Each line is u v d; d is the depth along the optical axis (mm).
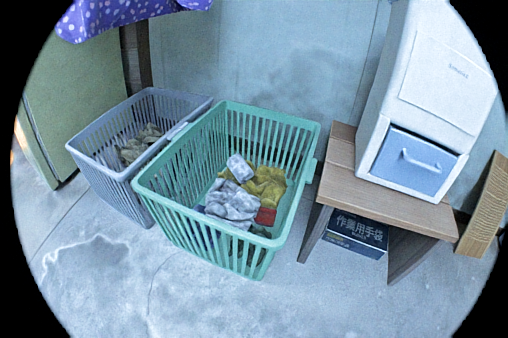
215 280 555
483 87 218
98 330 361
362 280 575
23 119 409
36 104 452
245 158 948
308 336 451
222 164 870
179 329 433
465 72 226
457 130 294
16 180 651
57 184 644
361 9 474
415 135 457
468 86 236
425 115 312
